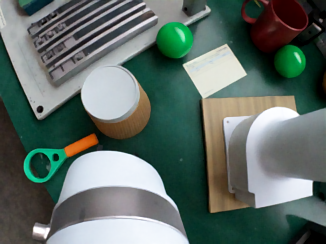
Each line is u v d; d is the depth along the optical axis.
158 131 0.356
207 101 0.355
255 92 0.372
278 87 0.375
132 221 0.078
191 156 0.350
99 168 0.125
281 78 0.378
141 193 0.095
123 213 0.081
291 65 0.327
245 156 0.268
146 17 0.356
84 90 0.254
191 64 0.378
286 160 0.207
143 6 0.365
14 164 1.069
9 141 1.091
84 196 0.090
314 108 0.370
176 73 0.374
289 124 0.216
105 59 0.362
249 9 0.405
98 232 0.071
